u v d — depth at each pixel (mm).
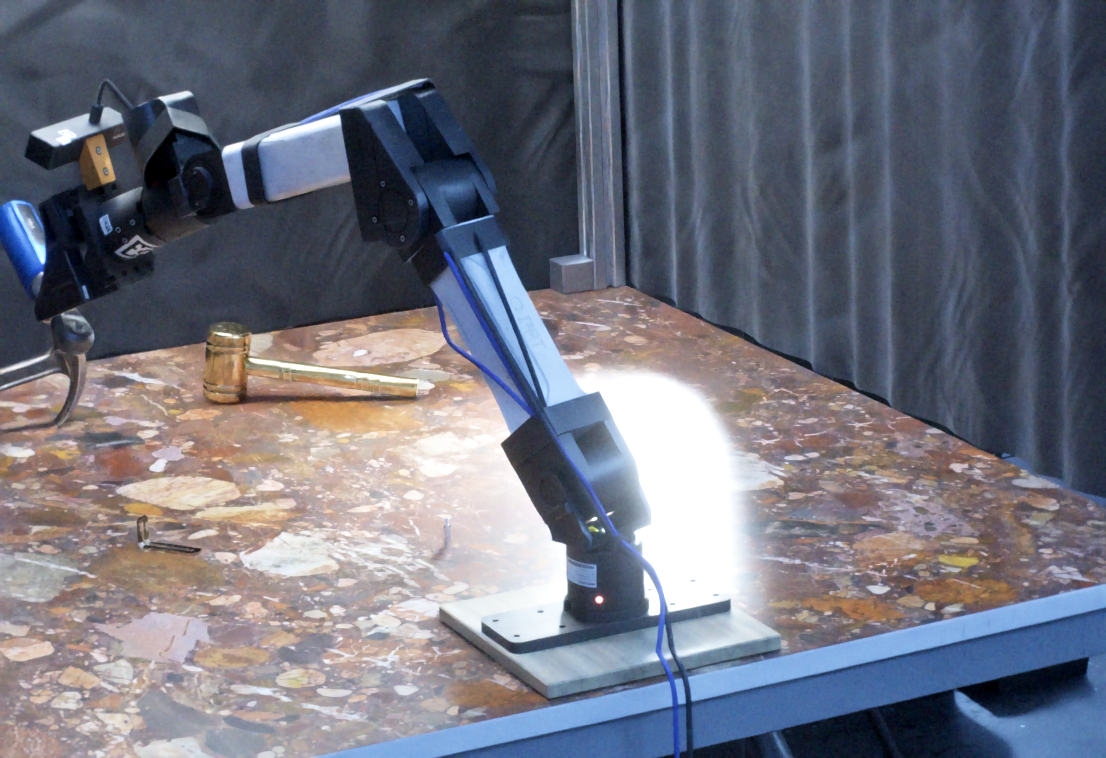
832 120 3214
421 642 2597
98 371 3418
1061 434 2926
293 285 3557
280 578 2759
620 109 3629
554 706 2456
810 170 3265
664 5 3518
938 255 3075
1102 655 4908
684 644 2533
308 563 2794
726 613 2597
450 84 3574
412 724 2428
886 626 2592
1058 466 2939
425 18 3547
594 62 3598
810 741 4631
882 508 2881
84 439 3178
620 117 3630
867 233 3190
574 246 3697
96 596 2729
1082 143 2813
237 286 3517
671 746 2523
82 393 3338
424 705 2465
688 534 2833
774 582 2704
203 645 2607
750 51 3345
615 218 3658
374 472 3040
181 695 2501
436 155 2634
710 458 3044
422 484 2999
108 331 3472
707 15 3416
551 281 3678
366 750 2391
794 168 3313
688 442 3095
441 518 2901
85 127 2873
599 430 2580
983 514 2853
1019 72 2899
